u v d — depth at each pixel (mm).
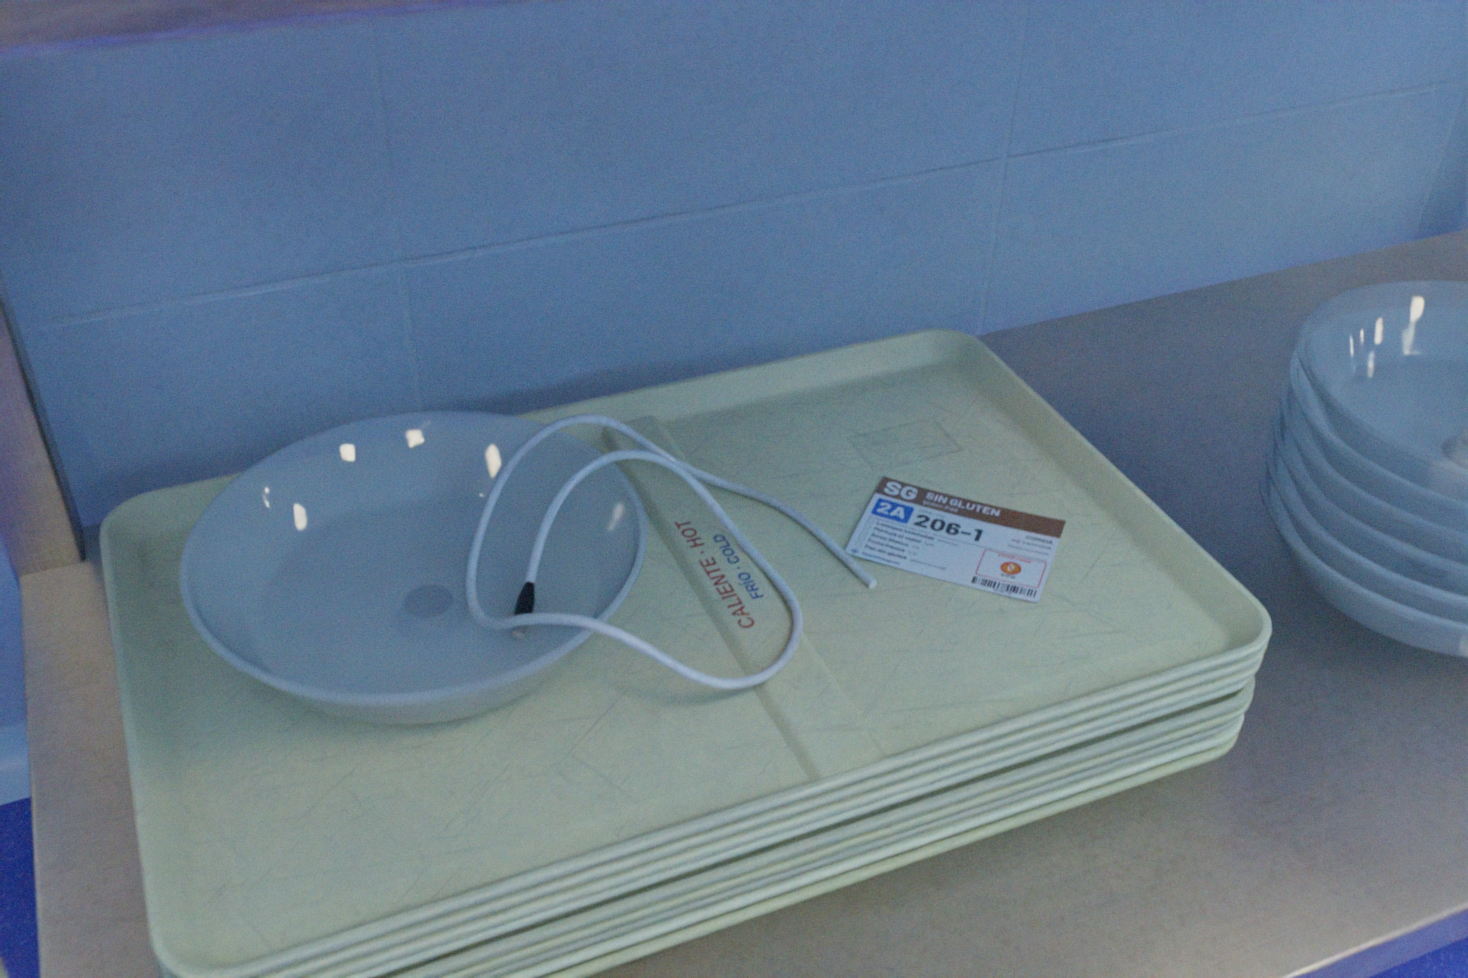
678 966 662
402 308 954
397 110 878
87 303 870
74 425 910
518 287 980
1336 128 1201
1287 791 754
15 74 785
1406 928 689
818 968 663
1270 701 806
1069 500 825
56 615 841
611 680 701
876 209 1061
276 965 555
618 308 1021
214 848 617
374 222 913
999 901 695
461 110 894
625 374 1055
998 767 679
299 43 834
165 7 229
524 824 630
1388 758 774
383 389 982
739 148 987
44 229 836
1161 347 1106
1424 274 1208
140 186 844
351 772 652
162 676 696
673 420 880
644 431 862
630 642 646
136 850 708
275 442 973
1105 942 678
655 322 1040
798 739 668
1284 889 705
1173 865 714
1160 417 1030
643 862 609
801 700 687
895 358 931
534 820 632
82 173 827
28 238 836
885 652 721
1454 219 1325
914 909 690
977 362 924
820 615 742
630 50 916
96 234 849
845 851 669
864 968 663
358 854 615
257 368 937
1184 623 743
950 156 1061
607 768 656
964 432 877
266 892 599
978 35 1012
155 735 657
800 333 1098
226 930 584
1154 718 730
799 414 888
